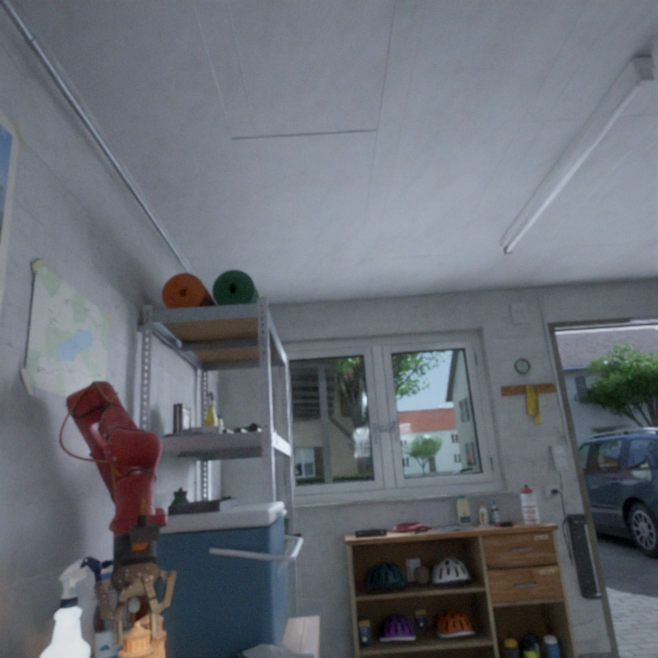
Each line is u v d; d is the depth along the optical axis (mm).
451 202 2284
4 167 1111
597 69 1562
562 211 2440
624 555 6358
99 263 1577
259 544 1200
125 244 1806
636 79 1554
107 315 1602
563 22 1387
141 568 911
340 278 3071
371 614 2914
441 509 3082
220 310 1877
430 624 2899
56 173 1345
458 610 2919
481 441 3272
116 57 1396
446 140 1850
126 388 1726
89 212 1529
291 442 3273
